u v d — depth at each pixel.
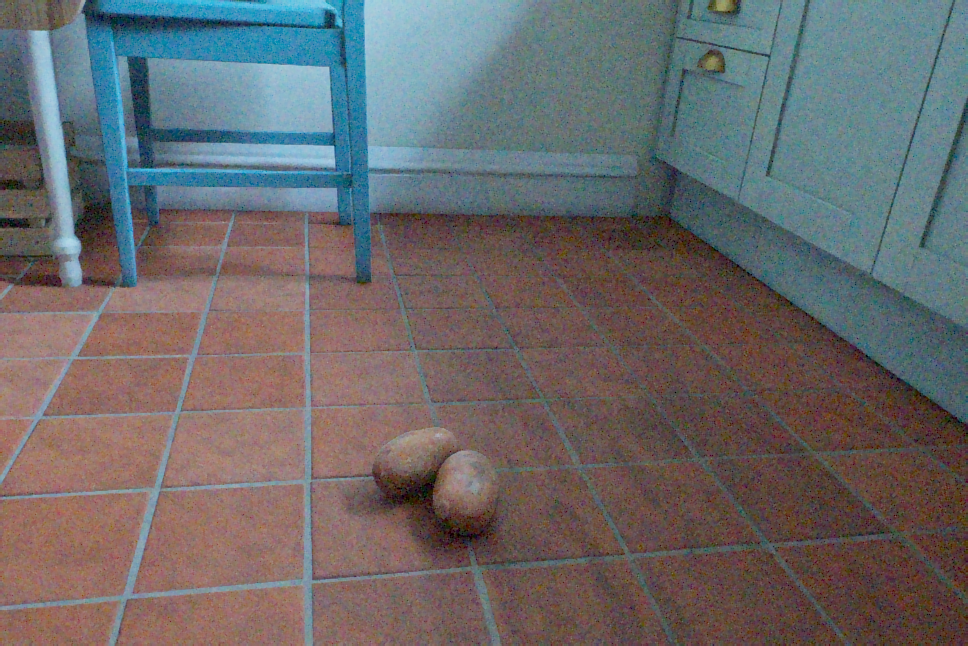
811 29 1.301
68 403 0.953
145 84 1.474
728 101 1.559
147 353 1.087
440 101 1.735
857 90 1.194
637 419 1.025
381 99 1.708
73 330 1.136
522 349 1.191
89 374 1.021
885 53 1.136
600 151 1.859
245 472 0.854
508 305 1.347
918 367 1.156
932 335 1.130
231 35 1.175
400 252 1.556
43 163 1.190
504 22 1.692
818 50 1.283
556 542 0.787
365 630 0.663
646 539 0.802
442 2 1.650
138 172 1.224
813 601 0.741
